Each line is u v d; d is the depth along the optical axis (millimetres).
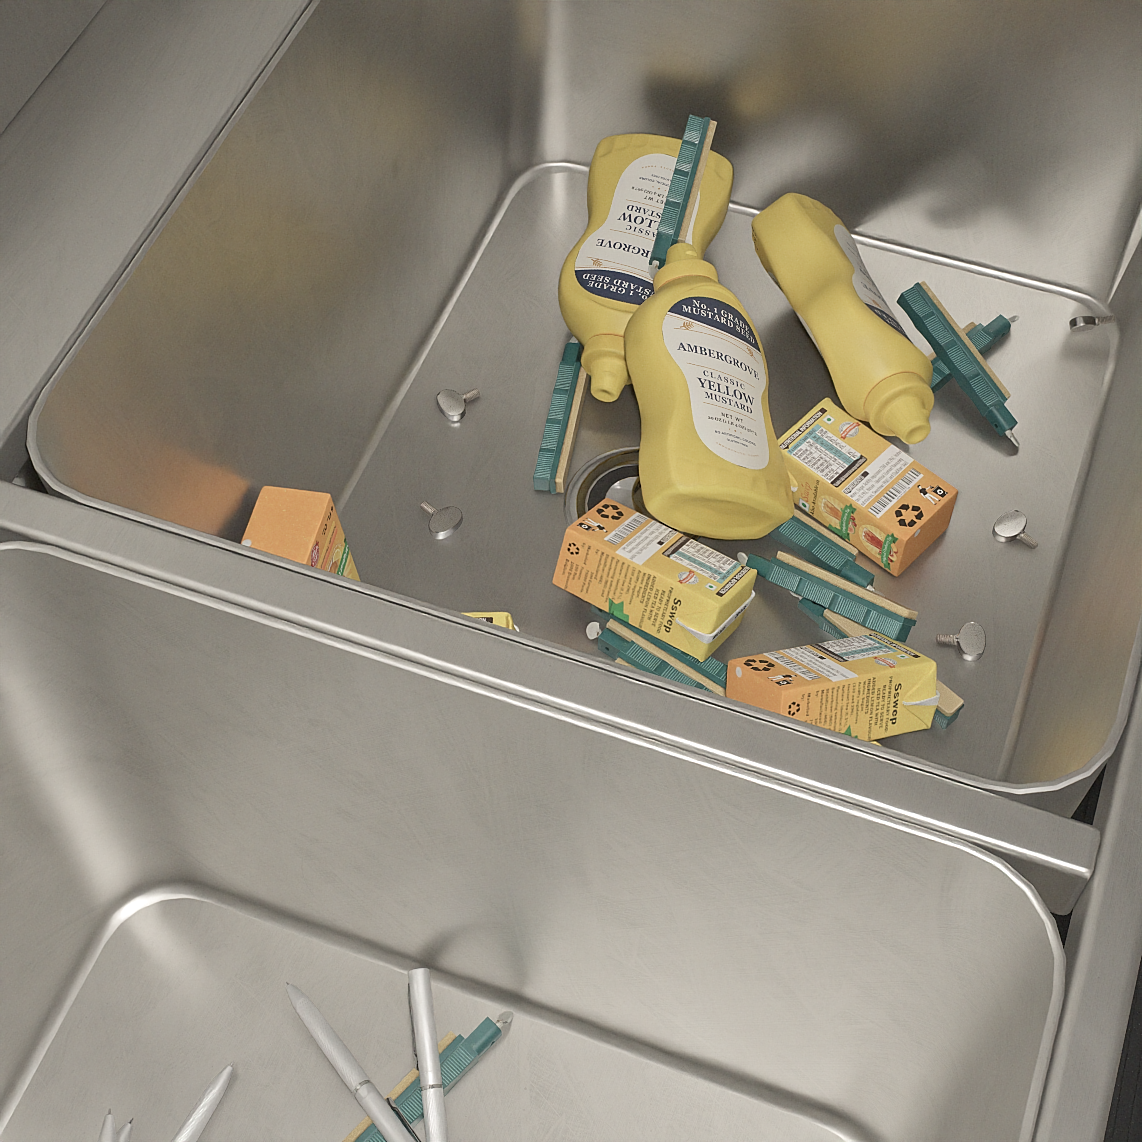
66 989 917
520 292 1187
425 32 1030
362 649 678
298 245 945
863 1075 820
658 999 841
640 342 1036
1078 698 785
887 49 1083
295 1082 892
